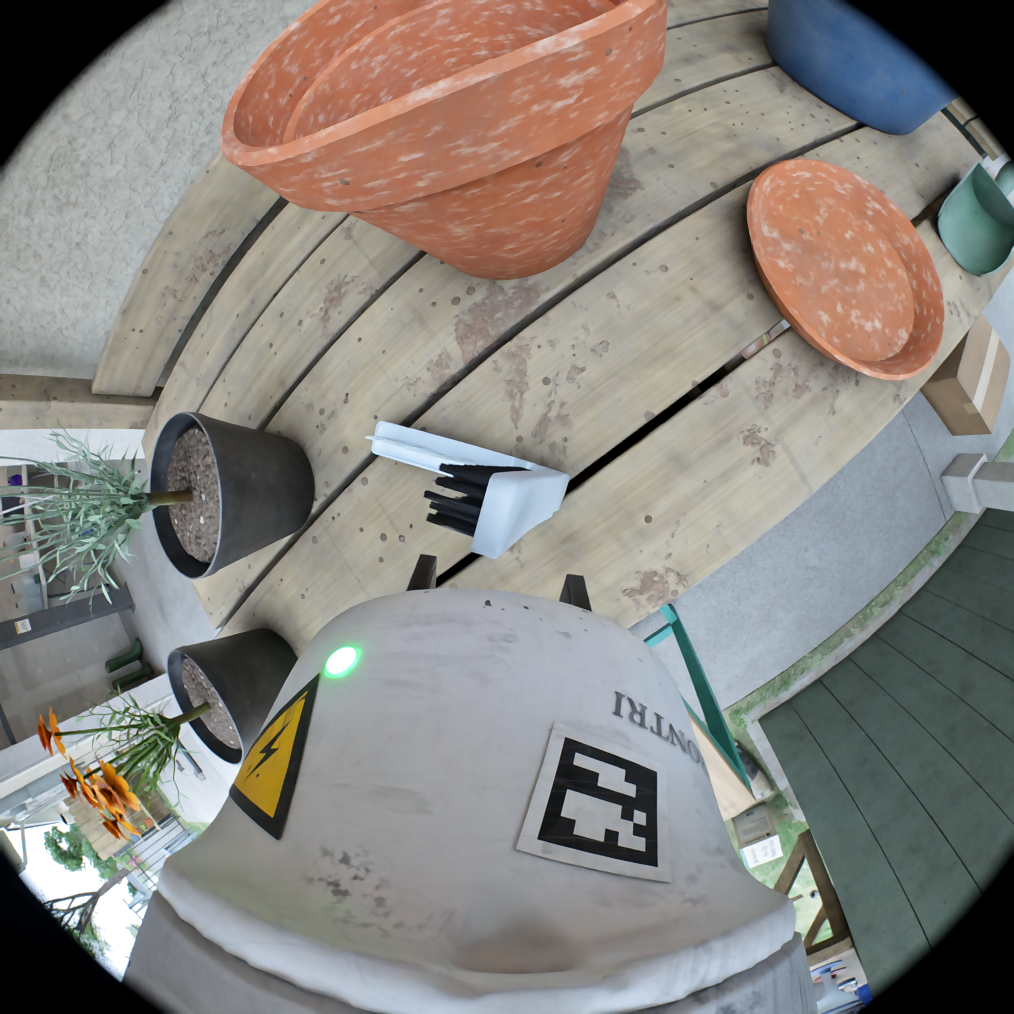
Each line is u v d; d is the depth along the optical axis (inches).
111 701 54.86
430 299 8.99
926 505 29.98
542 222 5.46
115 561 79.33
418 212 4.39
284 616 11.58
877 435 31.59
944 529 29.25
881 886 9.22
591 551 8.75
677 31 5.42
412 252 8.96
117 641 79.26
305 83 3.61
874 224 5.25
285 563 11.23
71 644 62.22
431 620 1.99
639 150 7.02
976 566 23.24
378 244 9.18
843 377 6.64
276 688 10.01
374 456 10.39
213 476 7.20
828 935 34.09
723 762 12.89
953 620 22.57
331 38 3.00
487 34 3.79
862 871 11.78
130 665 79.44
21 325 5.38
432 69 4.62
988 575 20.62
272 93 3.22
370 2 2.51
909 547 31.30
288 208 9.97
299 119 3.95
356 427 9.93
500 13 3.20
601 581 8.77
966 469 24.31
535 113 2.53
